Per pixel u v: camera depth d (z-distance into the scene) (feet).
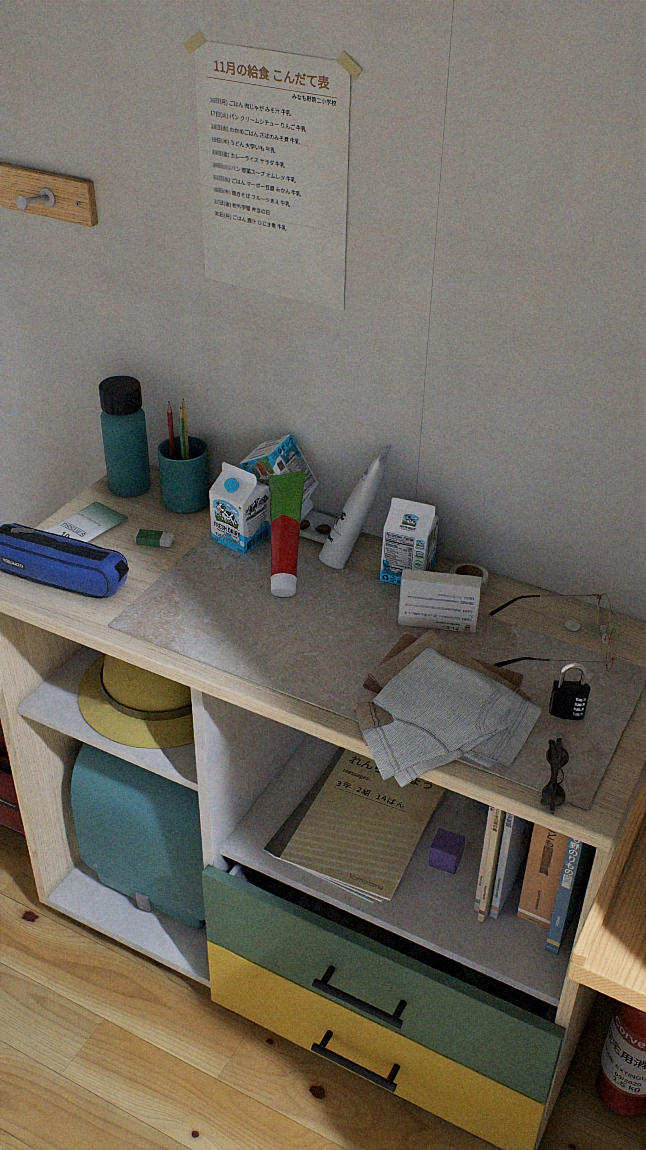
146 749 5.343
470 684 4.383
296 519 4.990
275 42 4.298
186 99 4.607
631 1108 5.602
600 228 4.085
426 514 4.903
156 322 5.306
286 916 5.166
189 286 5.103
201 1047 5.905
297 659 4.618
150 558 5.171
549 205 4.129
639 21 3.670
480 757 4.184
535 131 4.013
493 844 4.744
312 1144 5.514
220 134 4.609
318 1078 5.784
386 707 4.311
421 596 4.698
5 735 5.624
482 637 4.753
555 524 4.847
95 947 6.372
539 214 4.164
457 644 4.714
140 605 4.879
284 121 4.444
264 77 4.385
